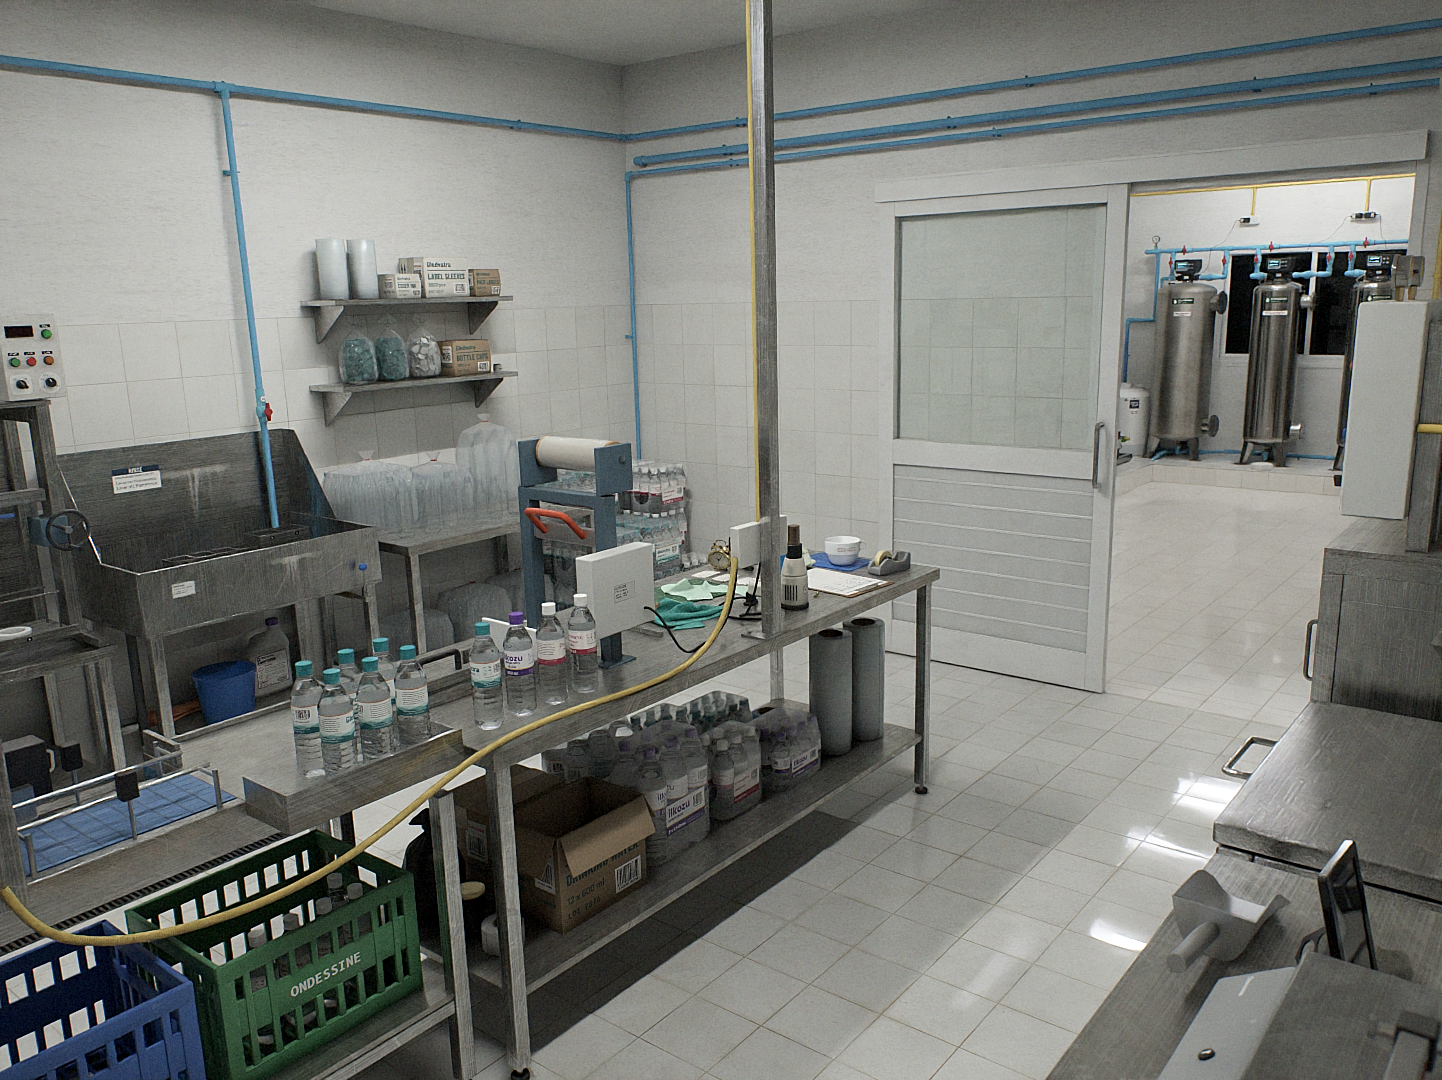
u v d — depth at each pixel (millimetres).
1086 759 4198
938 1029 2695
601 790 2994
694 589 3542
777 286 5540
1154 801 3845
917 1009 2772
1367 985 1230
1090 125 4480
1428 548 2260
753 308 2926
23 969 2158
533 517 2907
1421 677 2264
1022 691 4916
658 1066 2592
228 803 2145
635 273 6090
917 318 5104
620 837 2804
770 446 2967
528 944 2696
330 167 4667
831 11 4841
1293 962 1454
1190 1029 1264
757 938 3094
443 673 2664
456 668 2688
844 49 5078
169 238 4197
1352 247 9216
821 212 5309
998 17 4624
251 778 2127
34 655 3676
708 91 5575
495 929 2656
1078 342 4672
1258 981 1302
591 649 2661
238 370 4462
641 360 6179
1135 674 5090
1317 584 6496
